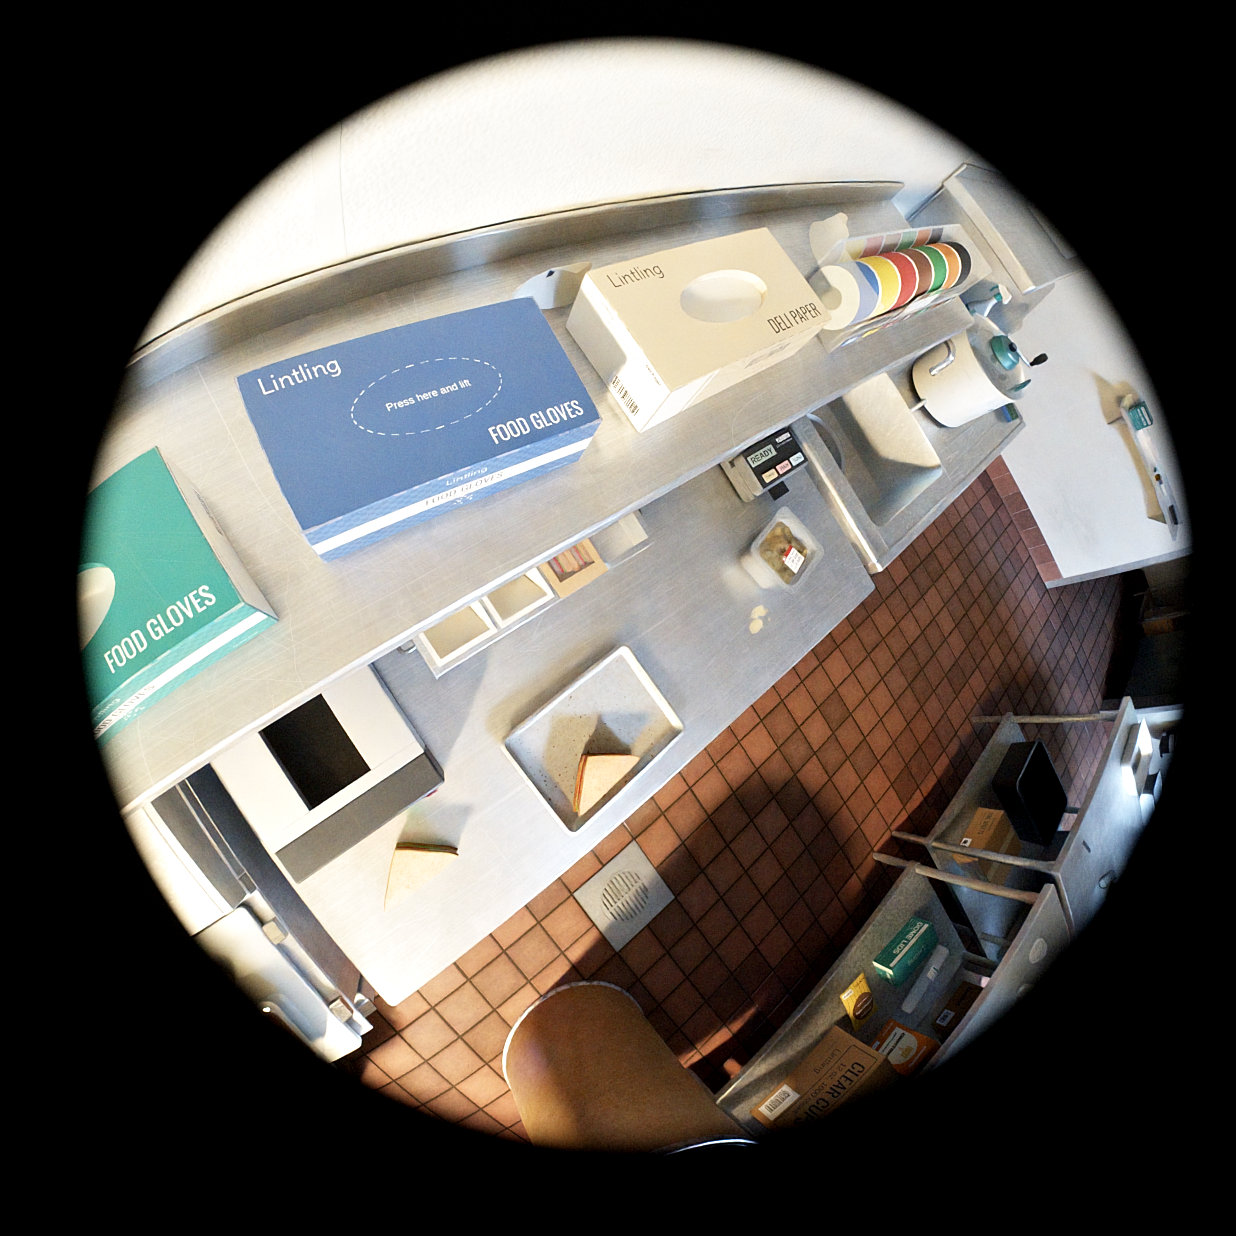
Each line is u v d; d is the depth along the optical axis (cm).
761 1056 162.5
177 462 32.5
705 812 201.6
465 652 83.8
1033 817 249.2
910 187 83.4
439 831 85.0
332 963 77.6
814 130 53.0
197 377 34.0
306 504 29.3
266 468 35.2
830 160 61.8
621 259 52.7
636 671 105.3
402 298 42.0
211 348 34.2
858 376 64.6
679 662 110.1
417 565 38.3
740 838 205.1
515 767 90.0
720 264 48.0
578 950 171.1
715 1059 180.5
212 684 31.2
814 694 235.0
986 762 240.4
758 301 50.6
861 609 258.2
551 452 39.6
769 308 49.4
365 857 79.5
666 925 185.4
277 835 65.1
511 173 38.4
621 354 44.1
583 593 104.6
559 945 169.1
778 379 58.2
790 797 218.5
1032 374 281.8
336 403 31.1
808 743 228.3
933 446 166.0
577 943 171.5
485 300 45.2
